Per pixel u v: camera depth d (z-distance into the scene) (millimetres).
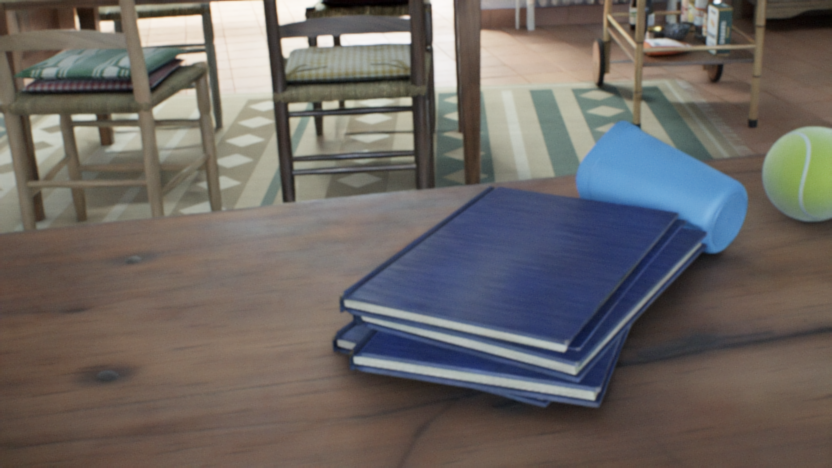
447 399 540
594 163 718
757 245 708
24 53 3203
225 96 4351
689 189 680
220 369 577
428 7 3563
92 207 3150
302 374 569
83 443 514
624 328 553
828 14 5474
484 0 5475
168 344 608
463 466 484
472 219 662
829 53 4649
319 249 730
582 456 487
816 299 627
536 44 5072
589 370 518
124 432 522
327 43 5295
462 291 565
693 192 678
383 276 587
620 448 492
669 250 625
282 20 5947
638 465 479
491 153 3486
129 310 652
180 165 2955
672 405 524
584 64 4641
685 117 3790
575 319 529
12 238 774
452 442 503
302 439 510
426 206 801
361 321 573
